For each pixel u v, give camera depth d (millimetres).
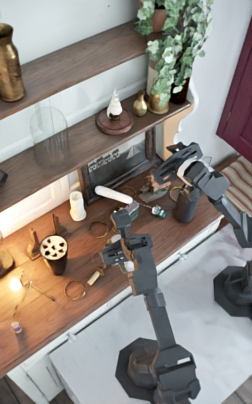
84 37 1035
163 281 1529
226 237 1648
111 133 1220
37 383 1562
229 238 1645
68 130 1234
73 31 998
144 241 1141
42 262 1386
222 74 1712
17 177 1126
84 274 1368
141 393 1292
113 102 1180
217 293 1499
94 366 1344
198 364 1360
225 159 2445
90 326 1421
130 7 1062
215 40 1500
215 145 2197
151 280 991
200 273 1553
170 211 1525
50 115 1159
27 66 960
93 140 1214
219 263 1580
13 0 835
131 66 1249
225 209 1059
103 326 1423
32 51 961
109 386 1309
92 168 1442
